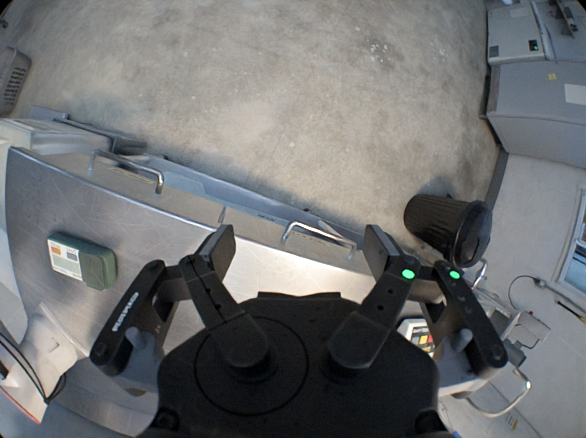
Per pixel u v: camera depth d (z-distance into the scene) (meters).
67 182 0.173
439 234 1.084
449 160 1.417
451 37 1.044
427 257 1.689
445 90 1.205
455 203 1.042
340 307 0.065
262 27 0.828
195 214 0.302
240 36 0.823
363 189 1.296
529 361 0.731
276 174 1.134
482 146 1.491
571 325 0.474
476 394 0.842
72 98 0.629
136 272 0.241
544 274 0.907
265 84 0.957
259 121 1.018
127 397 0.319
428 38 1.023
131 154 0.886
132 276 0.241
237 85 0.924
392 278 0.068
